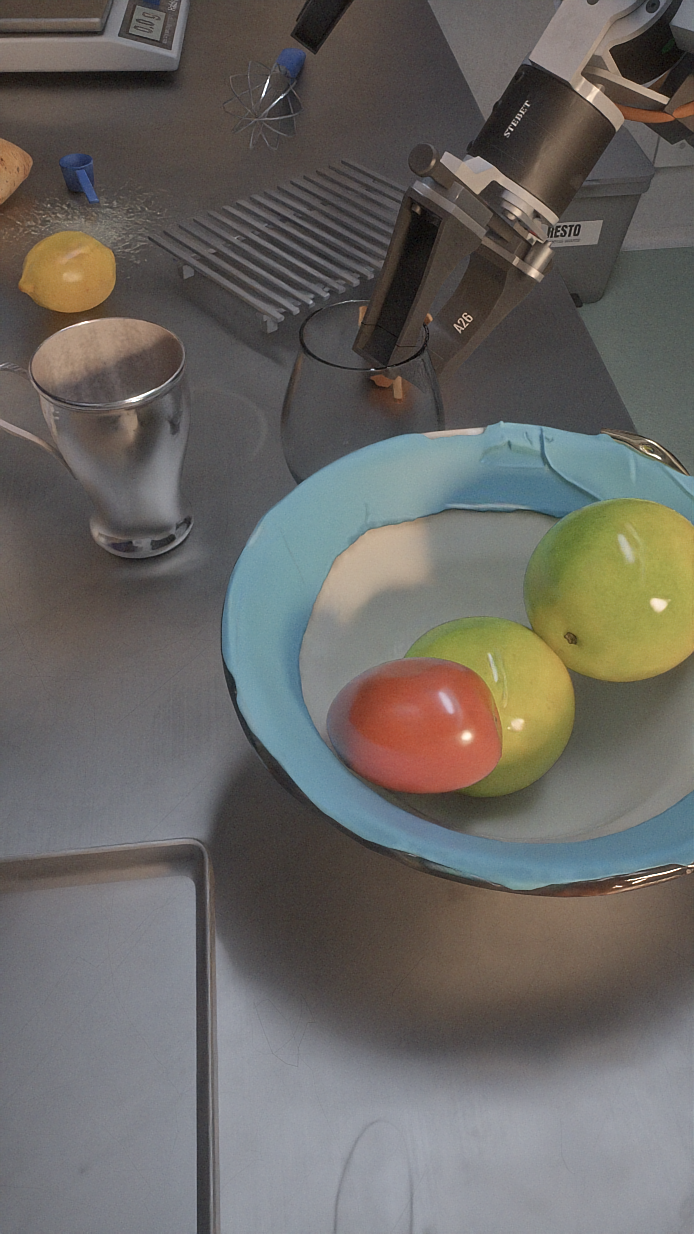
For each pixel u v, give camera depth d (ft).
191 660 1.646
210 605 1.730
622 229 7.424
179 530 1.816
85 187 2.652
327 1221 1.108
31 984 1.270
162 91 3.257
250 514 1.887
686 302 7.942
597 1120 1.175
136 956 1.294
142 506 1.723
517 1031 1.243
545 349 2.255
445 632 1.318
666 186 8.234
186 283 2.455
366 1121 1.175
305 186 2.666
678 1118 1.177
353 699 1.165
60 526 1.867
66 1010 1.248
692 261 8.370
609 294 8.032
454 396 2.137
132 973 1.279
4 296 2.415
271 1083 1.203
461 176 1.465
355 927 1.334
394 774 1.139
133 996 1.259
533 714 1.255
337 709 1.184
